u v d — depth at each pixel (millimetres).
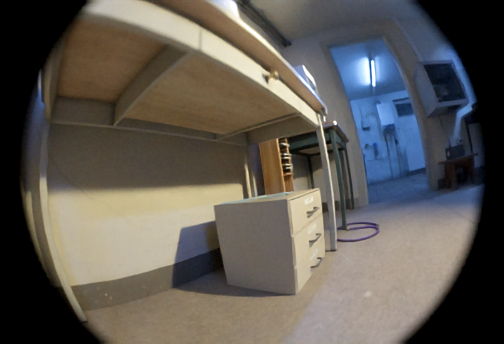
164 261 668
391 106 4156
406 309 242
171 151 816
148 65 390
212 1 260
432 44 1158
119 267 493
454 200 790
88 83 353
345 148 1878
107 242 486
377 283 448
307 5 1597
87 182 468
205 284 710
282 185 1209
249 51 441
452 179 1050
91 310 302
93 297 342
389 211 1330
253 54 457
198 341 316
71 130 420
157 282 606
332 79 2078
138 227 615
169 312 454
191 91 462
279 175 1221
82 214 427
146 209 664
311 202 762
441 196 1061
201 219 891
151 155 726
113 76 383
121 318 337
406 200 1485
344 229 1232
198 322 415
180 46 273
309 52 2219
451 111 1056
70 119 367
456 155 1013
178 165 838
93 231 449
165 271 656
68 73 261
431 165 1412
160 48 352
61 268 245
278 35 2227
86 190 460
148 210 670
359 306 368
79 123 403
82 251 384
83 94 387
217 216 733
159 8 214
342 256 790
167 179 776
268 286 609
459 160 941
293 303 496
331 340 265
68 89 319
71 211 389
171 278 667
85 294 318
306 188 2161
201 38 304
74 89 338
